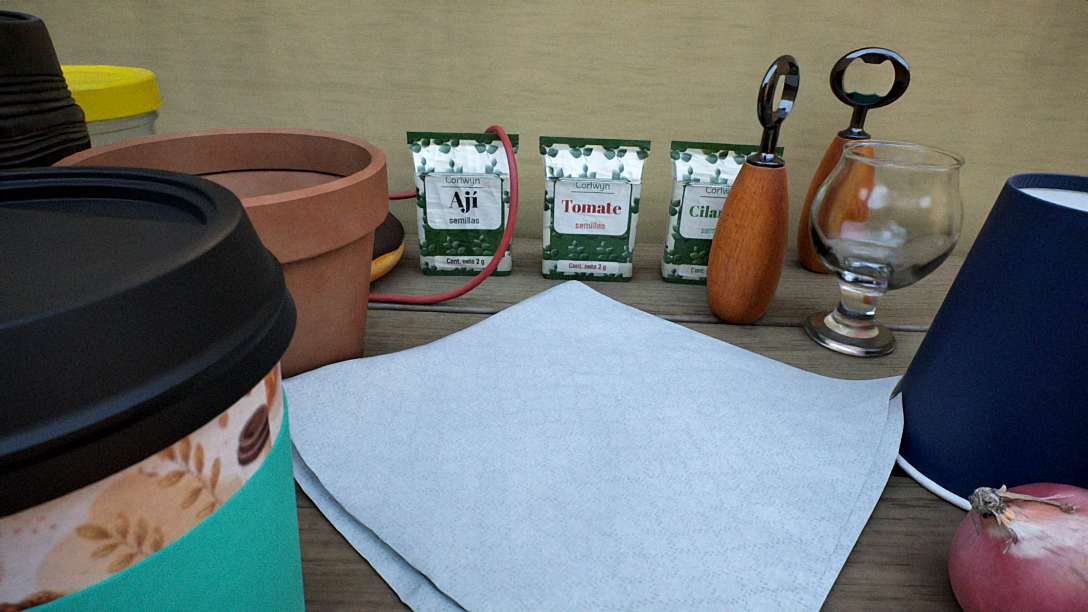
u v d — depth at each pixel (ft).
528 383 0.955
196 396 0.294
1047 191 0.785
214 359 0.300
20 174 0.404
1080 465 0.709
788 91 1.058
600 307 1.192
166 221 0.385
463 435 0.840
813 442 0.853
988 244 0.734
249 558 0.378
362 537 0.690
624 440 0.843
